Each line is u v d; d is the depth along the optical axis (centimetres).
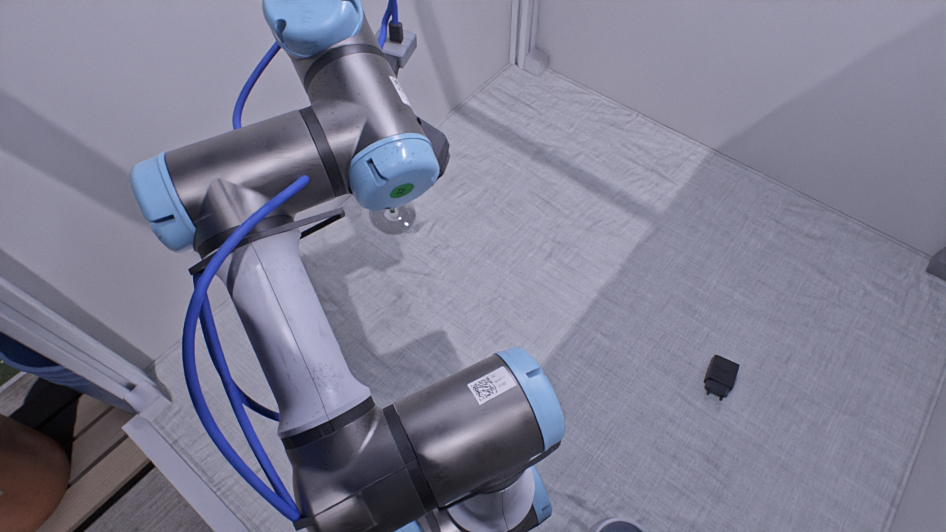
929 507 65.7
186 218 31.9
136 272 71.6
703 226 96.0
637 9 95.7
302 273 34.7
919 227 90.2
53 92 52.6
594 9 101.3
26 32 48.3
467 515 49.2
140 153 63.0
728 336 84.8
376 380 81.3
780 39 83.9
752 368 82.0
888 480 73.4
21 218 56.5
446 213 97.8
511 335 85.0
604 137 107.6
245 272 32.6
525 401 34.4
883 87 79.4
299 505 31.9
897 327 85.4
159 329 80.3
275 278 33.0
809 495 72.5
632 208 98.2
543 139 107.4
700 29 90.9
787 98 89.5
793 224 96.1
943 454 69.8
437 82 102.3
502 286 89.7
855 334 84.8
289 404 32.9
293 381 32.7
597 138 107.4
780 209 97.9
